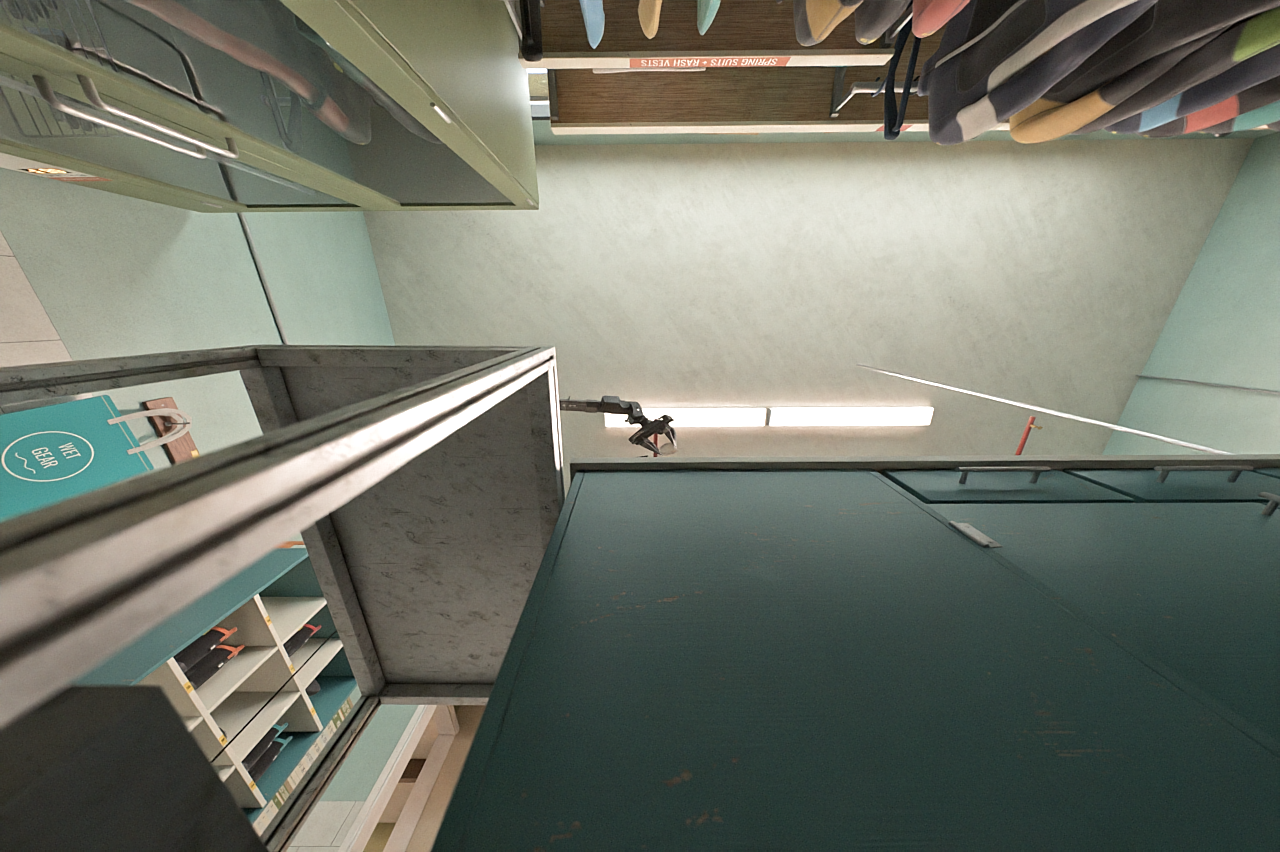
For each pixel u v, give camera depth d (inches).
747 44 43.03
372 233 106.23
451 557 32.65
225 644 63.37
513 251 107.80
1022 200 102.81
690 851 9.63
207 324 66.38
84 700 7.34
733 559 20.90
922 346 117.21
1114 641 15.60
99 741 6.78
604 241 106.79
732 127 59.20
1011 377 120.69
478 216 104.61
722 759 11.60
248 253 73.49
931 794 10.72
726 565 20.41
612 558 21.06
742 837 9.88
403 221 105.12
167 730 7.77
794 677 14.17
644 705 13.20
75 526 4.64
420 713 106.98
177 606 4.82
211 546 5.33
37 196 47.70
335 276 94.58
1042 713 12.85
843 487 29.26
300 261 84.81
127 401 55.90
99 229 53.17
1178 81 36.23
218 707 64.92
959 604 17.61
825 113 58.14
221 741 54.80
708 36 42.79
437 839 9.88
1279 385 94.20
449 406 11.74
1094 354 117.95
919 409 122.34
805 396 123.20
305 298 85.99
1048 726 12.45
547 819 10.26
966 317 114.02
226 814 8.92
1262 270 96.59
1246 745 11.87
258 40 36.14
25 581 3.61
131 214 56.55
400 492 30.30
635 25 42.46
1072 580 19.10
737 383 121.69
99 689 7.56
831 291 111.45
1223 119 41.65
